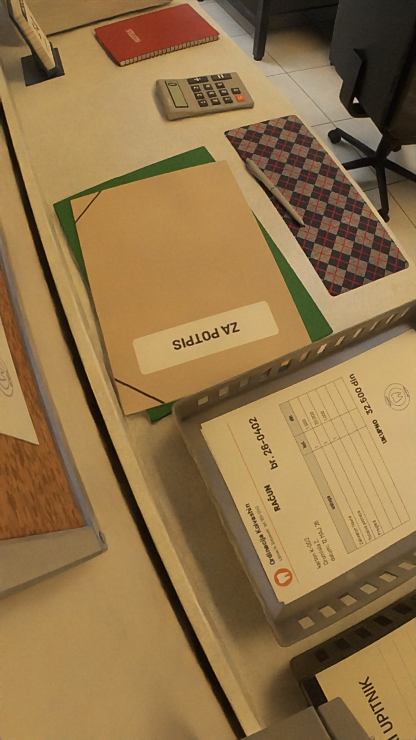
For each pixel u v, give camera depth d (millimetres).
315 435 453
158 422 460
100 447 394
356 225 539
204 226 520
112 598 216
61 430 213
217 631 387
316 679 380
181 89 599
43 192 551
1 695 86
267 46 1964
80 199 532
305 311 493
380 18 912
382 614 387
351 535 423
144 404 453
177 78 628
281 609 402
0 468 128
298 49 1964
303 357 471
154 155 571
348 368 476
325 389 468
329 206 547
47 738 93
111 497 343
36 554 116
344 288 510
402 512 430
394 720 365
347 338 453
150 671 211
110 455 431
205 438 452
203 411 460
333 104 1822
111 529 292
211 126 591
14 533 117
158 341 474
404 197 1655
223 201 532
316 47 1977
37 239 527
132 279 496
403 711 368
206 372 465
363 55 1052
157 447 452
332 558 416
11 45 668
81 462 294
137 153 572
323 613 404
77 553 153
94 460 341
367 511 430
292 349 474
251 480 439
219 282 497
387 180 1680
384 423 458
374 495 435
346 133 1641
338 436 453
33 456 165
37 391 210
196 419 458
